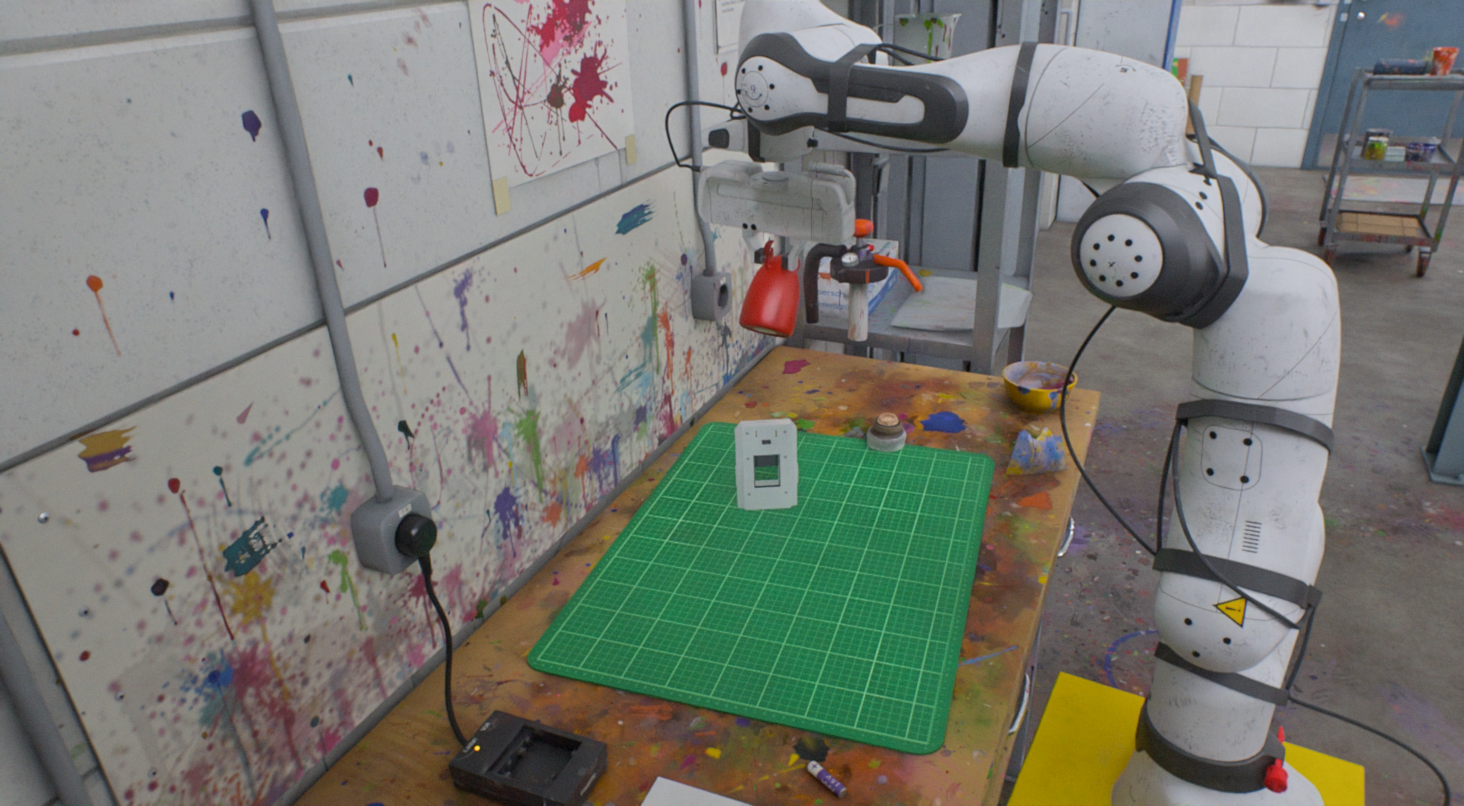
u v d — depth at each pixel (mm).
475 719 971
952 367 3559
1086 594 2441
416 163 914
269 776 861
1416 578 2440
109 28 641
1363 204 5489
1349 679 2132
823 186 1104
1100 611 2378
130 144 666
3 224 602
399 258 914
